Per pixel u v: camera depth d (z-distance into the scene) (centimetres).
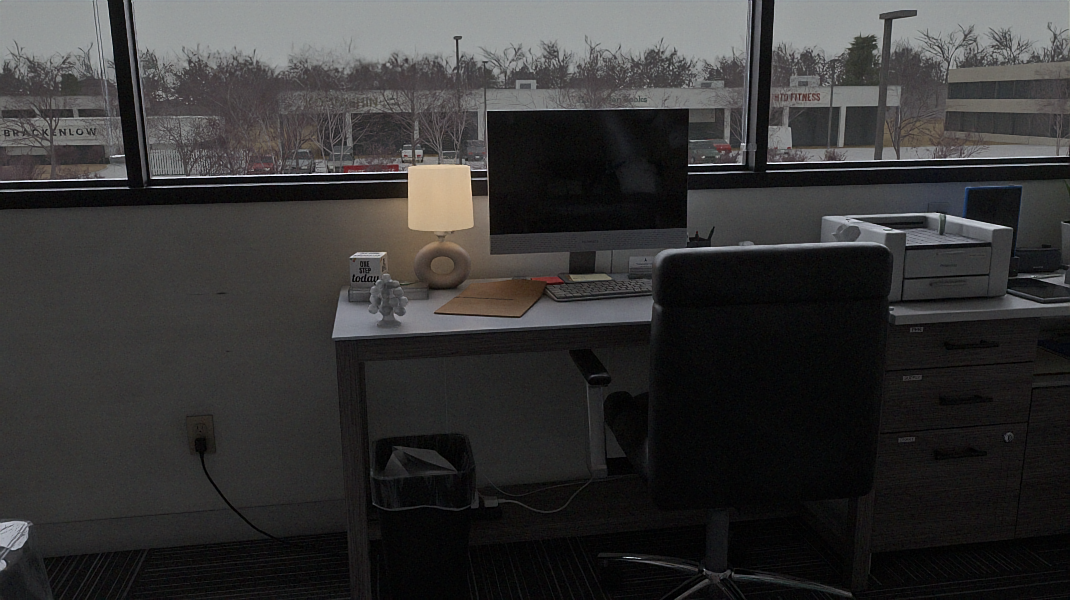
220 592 230.8
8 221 229.0
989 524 236.9
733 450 172.6
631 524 245.8
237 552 251.2
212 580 236.6
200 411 248.2
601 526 244.3
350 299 225.4
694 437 170.8
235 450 252.4
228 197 235.7
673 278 163.7
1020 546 249.7
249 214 238.8
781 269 165.6
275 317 246.0
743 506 178.1
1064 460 236.5
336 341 190.4
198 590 231.9
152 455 248.7
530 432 266.4
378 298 196.7
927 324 220.4
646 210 240.2
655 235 242.1
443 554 212.4
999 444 231.8
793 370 170.5
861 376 172.8
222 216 237.7
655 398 170.5
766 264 165.1
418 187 226.1
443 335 194.6
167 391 245.5
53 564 245.8
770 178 260.3
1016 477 235.0
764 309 167.5
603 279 241.4
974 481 233.1
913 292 226.9
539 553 248.8
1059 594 225.6
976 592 226.9
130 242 235.2
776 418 172.3
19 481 244.1
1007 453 232.9
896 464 227.8
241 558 247.9
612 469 197.6
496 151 230.4
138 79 232.8
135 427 246.2
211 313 242.8
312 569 241.6
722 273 164.2
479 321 201.6
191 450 249.8
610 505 251.9
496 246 235.2
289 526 259.7
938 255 225.9
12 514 245.7
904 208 271.0
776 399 171.4
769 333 168.2
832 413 173.6
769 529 261.2
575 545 253.1
